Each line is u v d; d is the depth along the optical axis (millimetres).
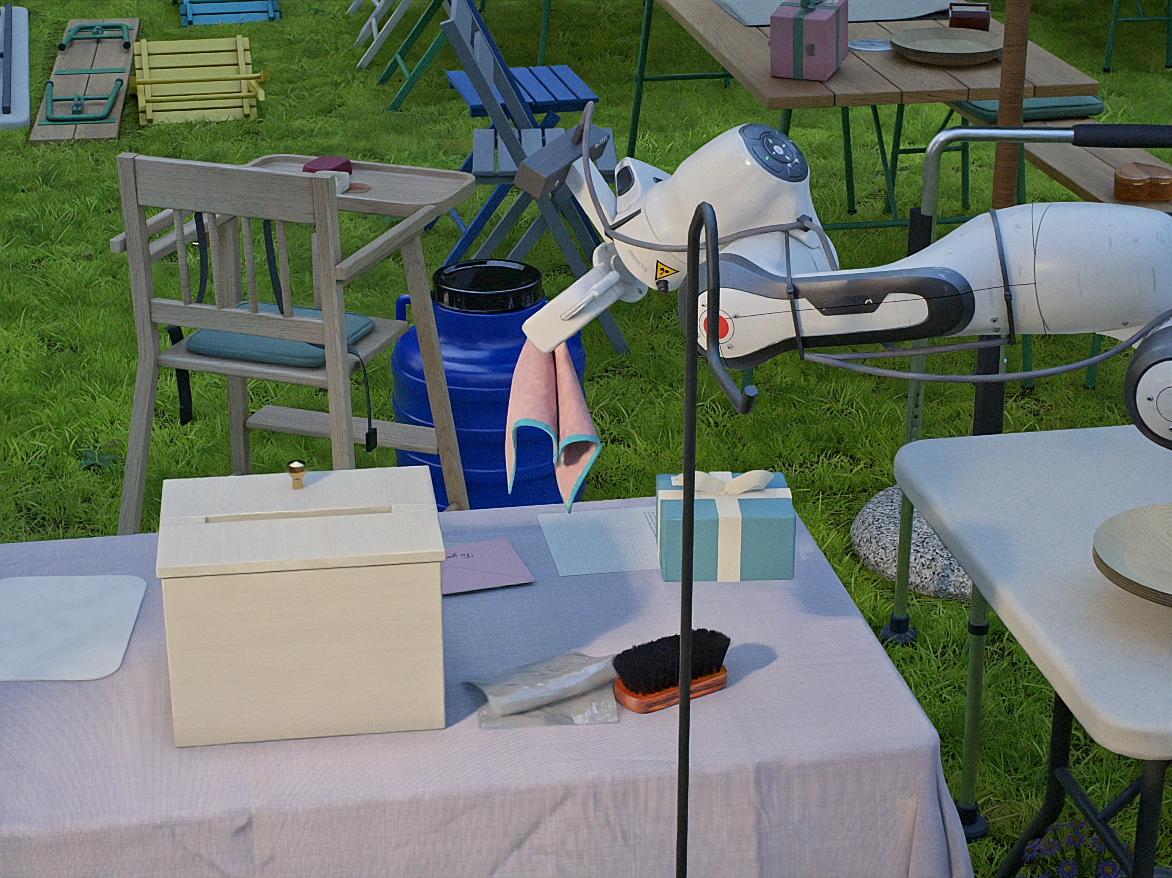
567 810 2112
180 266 3567
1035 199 6473
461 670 2296
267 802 2062
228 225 3853
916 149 6253
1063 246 1826
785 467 4658
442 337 4284
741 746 2155
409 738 2168
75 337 5324
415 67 7391
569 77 5948
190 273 5764
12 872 2032
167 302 3607
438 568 2117
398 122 7189
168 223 3708
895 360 5247
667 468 4636
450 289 4247
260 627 2114
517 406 2144
